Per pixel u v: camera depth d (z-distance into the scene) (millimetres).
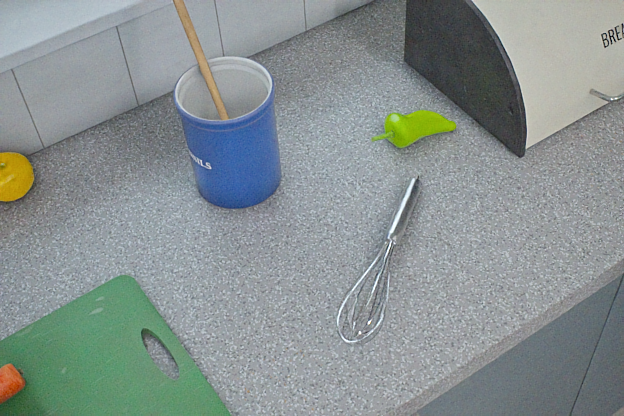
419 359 954
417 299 1008
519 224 1076
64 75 1150
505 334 970
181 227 1099
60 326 993
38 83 1135
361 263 1047
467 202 1105
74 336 983
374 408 916
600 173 1127
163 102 1263
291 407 922
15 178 1110
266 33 1314
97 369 952
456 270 1033
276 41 1336
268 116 1035
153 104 1261
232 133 1011
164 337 976
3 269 1067
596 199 1098
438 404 1098
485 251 1050
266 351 970
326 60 1310
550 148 1162
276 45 1340
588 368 1398
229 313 1007
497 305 997
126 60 1193
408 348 964
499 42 1081
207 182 1088
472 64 1146
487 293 1009
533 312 988
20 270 1065
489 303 999
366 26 1362
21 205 1138
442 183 1129
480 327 978
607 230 1063
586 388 1467
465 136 1186
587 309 1202
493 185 1122
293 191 1132
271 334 985
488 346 961
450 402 1119
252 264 1054
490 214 1089
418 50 1248
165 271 1053
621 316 1318
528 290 1009
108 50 1166
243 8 1256
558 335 1201
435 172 1143
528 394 1296
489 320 984
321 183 1139
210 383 946
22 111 1148
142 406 919
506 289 1011
